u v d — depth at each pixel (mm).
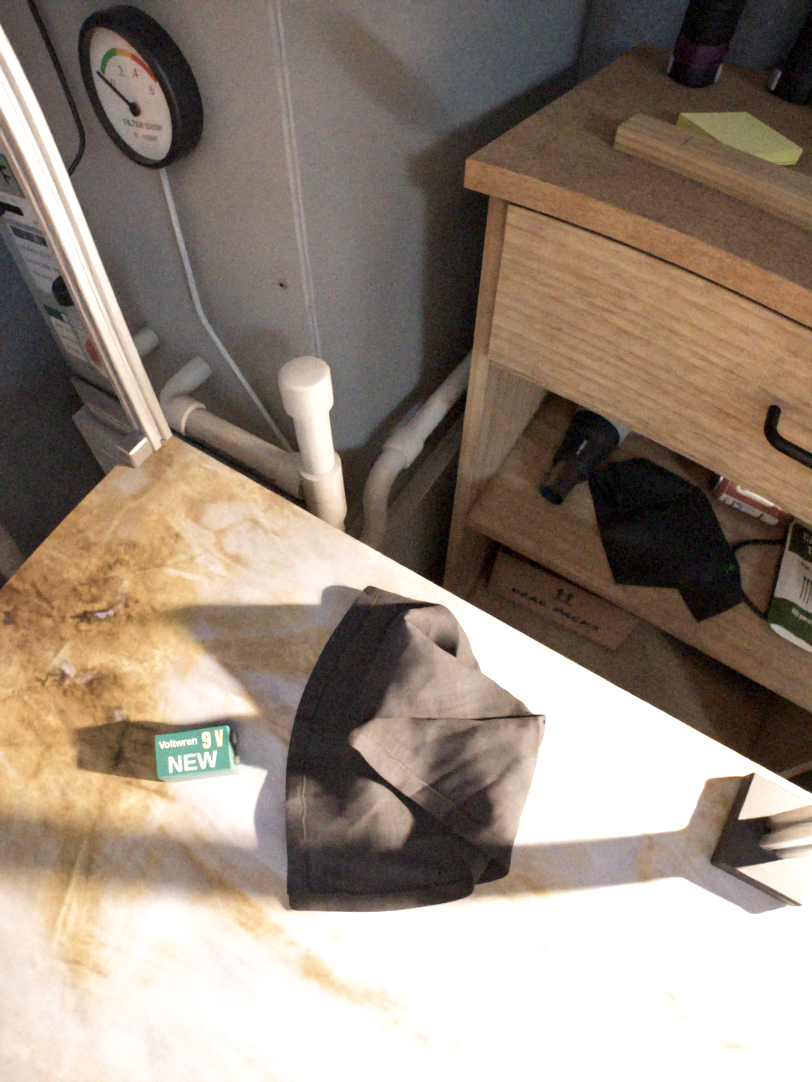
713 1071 243
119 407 814
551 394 888
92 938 274
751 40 531
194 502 419
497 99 514
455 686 333
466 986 269
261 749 334
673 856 300
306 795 315
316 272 429
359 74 343
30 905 281
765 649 680
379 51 345
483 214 627
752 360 376
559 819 314
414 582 388
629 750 333
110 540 403
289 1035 255
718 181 365
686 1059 246
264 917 286
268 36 276
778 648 680
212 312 520
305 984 269
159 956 272
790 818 273
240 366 566
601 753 332
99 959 269
